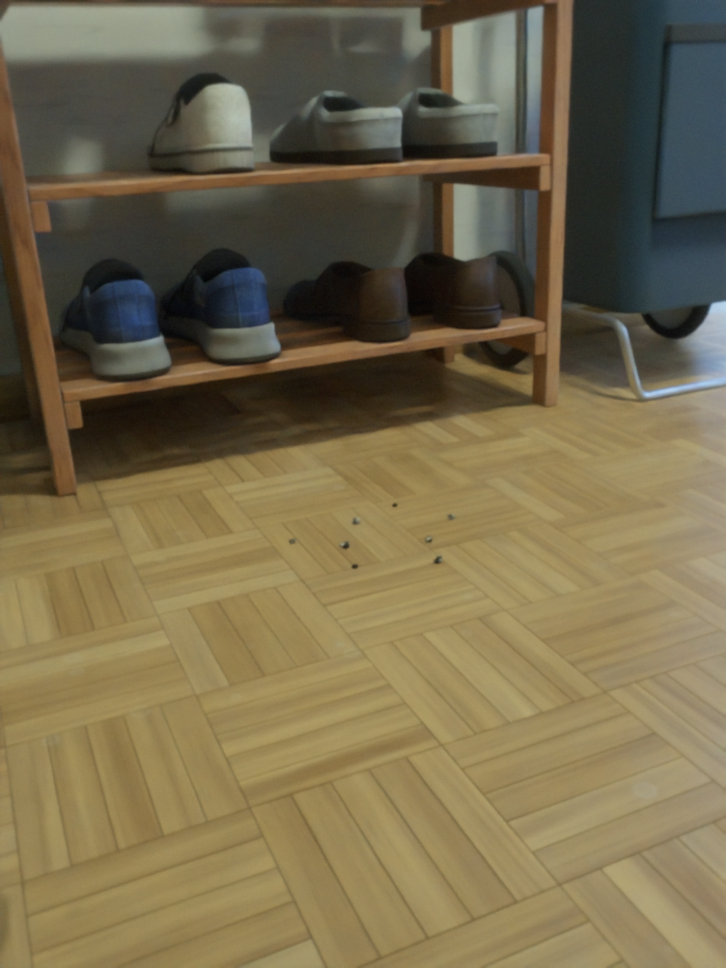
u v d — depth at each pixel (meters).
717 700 0.579
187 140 0.960
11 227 0.852
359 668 0.630
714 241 1.180
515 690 0.598
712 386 1.212
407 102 1.125
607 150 1.138
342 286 1.090
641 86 1.075
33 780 0.535
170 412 1.220
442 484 0.940
